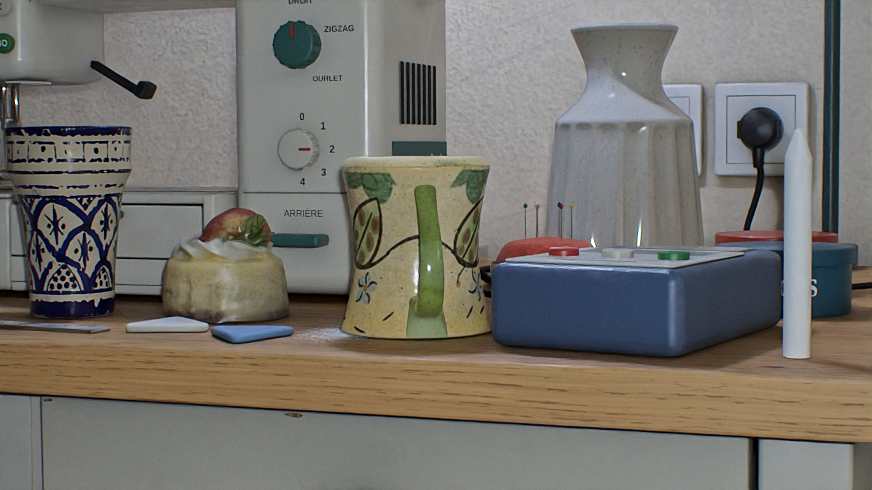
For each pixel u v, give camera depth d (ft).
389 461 2.523
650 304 2.398
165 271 3.005
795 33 4.319
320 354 2.489
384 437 2.523
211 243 2.967
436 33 3.559
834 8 4.099
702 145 4.417
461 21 4.662
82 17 3.802
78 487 2.738
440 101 3.594
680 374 2.278
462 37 4.664
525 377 2.362
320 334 2.749
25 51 3.593
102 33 3.899
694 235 3.774
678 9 4.430
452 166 2.660
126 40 5.073
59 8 3.705
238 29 3.319
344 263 3.260
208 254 2.944
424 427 2.497
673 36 3.810
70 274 3.008
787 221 2.385
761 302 2.702
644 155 3.700
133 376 2.607
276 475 2.597
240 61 3.321
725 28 4.386
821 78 4.302
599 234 3.715
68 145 2.956
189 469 2.656
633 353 2.430
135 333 2.780
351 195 2.734
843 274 2.990
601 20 4.511
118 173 3.028
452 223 2.688
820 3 4.289
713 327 2.497
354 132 3.232
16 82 3.634
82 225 3.001
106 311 3.065
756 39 4.358
